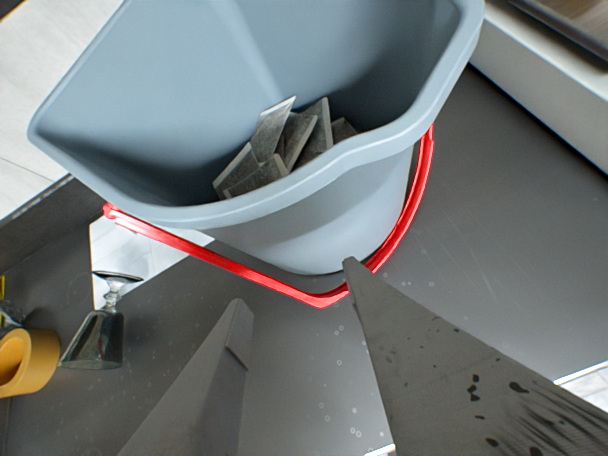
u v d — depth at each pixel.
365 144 0.133
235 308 0.108
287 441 0.336
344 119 0.431
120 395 0.439
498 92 0.393
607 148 0.288
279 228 0.199
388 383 0.057
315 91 0.425
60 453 0.442
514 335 0.296
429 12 0.176
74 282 0.568
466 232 0.346
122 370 0.454
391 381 0.057
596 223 0.304
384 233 0.343
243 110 0.453
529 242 0.320
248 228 0.193
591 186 0.317
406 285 0.349
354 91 0.379
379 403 0.317
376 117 0.390
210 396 0.077
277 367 0.370
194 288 0.460
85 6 0.357
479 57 0.384
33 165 0.499
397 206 0.315
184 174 0.417
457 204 0.361
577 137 0.312
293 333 0.378
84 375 0.478
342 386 0.336
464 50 0.132
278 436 0.342
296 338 0.374
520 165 0.351
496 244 0.330
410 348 0.061
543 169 0.340
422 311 0.068
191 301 0.453
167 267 0.495
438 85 0.130
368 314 0.075
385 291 0.079
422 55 0.205
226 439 0.076
